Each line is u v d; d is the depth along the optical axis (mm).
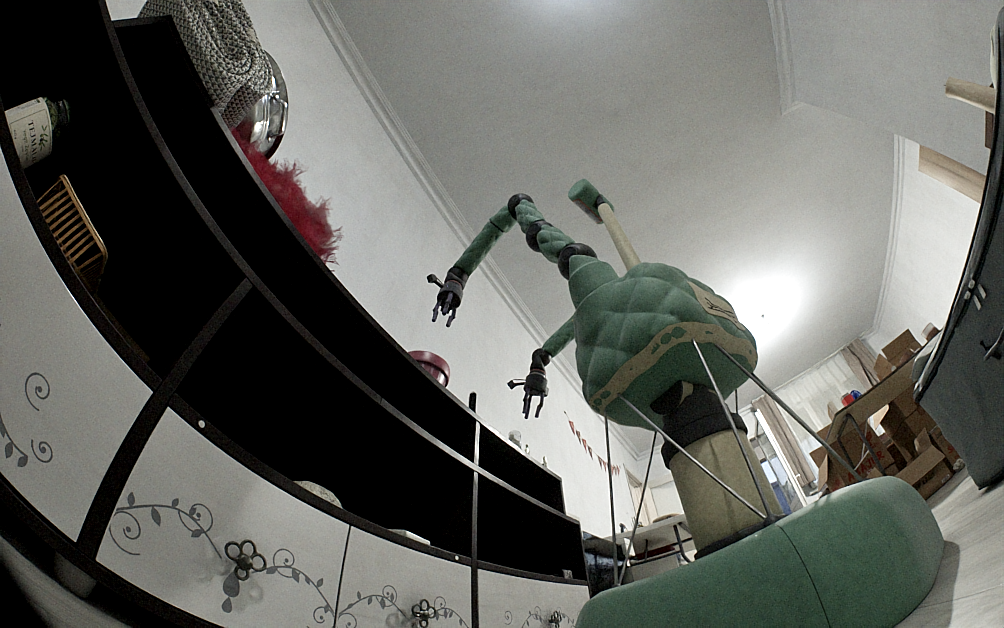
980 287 253
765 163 2679
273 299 427
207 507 182
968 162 971
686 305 649
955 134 1014
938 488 753
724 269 3161
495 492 738
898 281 3406
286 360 474
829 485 1587
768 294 3406
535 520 876
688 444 533
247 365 478
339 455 628
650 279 737
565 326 1410
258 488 255
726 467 463
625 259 1114
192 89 374
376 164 1945
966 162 985
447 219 2588
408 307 1656
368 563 314
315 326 617
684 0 2043
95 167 266
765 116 2482
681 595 258
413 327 1616
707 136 2533
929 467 850
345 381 502
